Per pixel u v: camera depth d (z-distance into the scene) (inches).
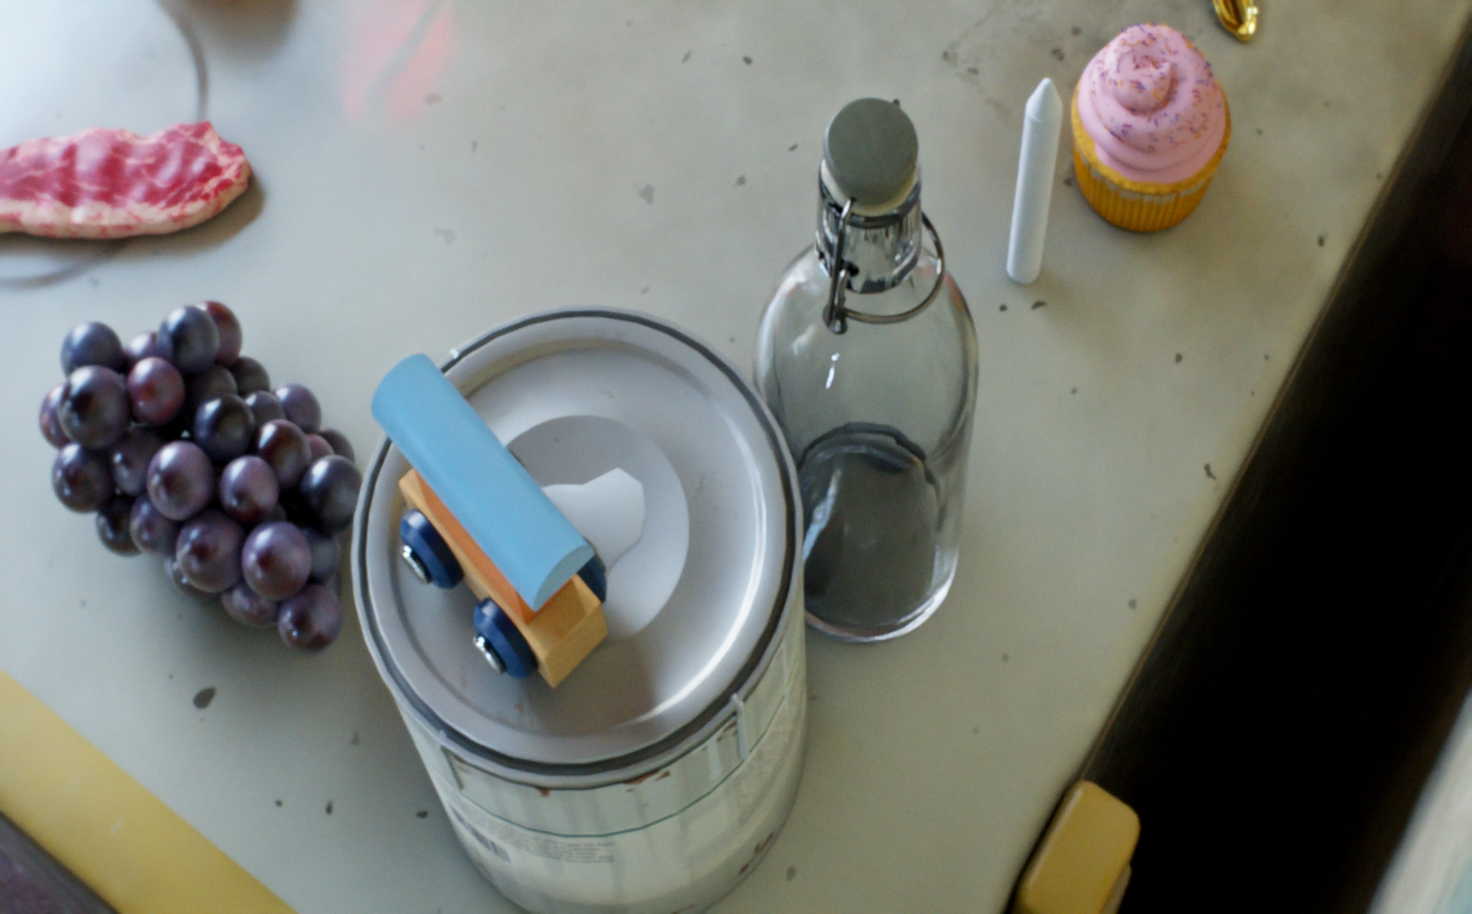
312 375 31.67
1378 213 37.07
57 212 32.58
